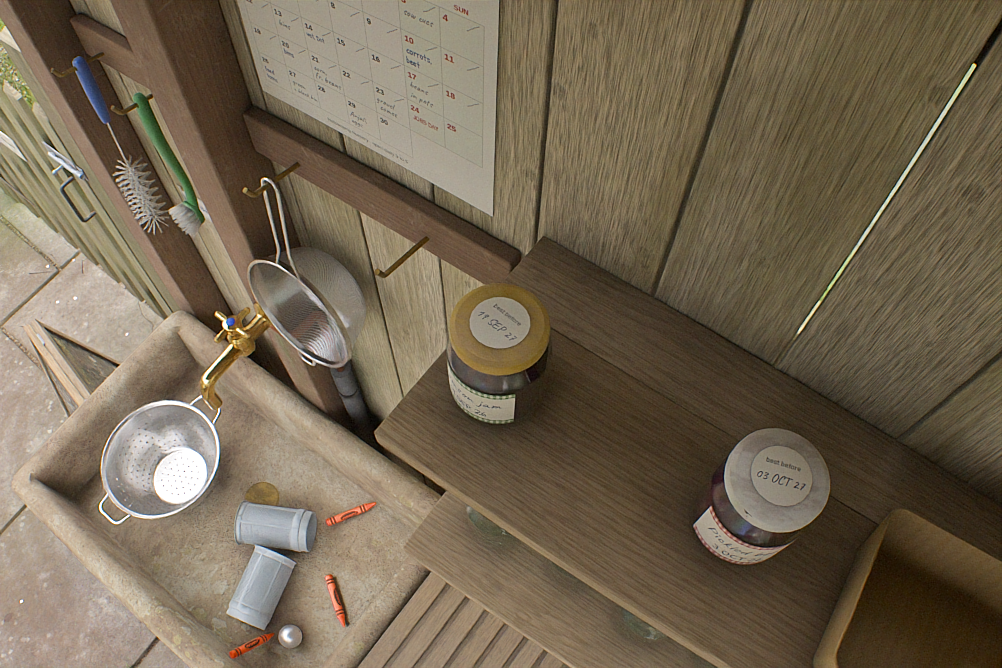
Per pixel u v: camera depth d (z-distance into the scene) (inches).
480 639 44.93
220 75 27.88
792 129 15.99
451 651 44.49
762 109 16.09
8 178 93.31
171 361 57.16
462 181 25.55
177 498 53.76
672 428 21.77
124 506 49.34
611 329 23.40
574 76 18.75
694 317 23.67
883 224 16.34
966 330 16.99
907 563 19.55
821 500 16.72
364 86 24.57
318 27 23.44
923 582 19.43
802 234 18.20
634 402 22.16
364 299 40.01
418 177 27.24
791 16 13.87
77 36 35.18
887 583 19.43
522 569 31.11
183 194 45.56
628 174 20.42
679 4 15.21
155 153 43.16
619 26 16.64
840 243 17.62
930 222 15.44
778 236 18.77
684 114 17.56
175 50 25.22
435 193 27.31
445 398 22.03
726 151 17.70
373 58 23.05
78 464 52.92
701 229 20.38
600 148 20.29
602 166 20.81
